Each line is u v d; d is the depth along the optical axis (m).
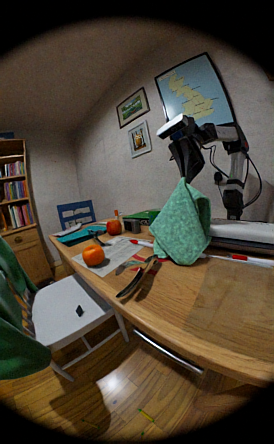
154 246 0.314
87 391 0.273
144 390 0.278
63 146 1.550
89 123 1.212
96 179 1.421
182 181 0.244
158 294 0.175
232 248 0.241
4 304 0.210
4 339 0.129
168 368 0.374
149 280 0.214
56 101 0.809
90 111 1.127
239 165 0.315
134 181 1.004
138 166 0.923
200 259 0.247
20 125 0.937
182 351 0.086
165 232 0.265
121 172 1.082
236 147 0.301
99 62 0.449
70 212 1.831
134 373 0.378
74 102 0.915
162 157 0.749
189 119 0.239
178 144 0.245
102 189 1.383
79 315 0.400
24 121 0.905
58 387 0.265
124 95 0.734
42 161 1.378
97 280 0.233
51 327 0.336
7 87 0.349
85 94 0.830
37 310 0.413
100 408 0.190
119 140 0.972
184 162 0.245
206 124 0.244
